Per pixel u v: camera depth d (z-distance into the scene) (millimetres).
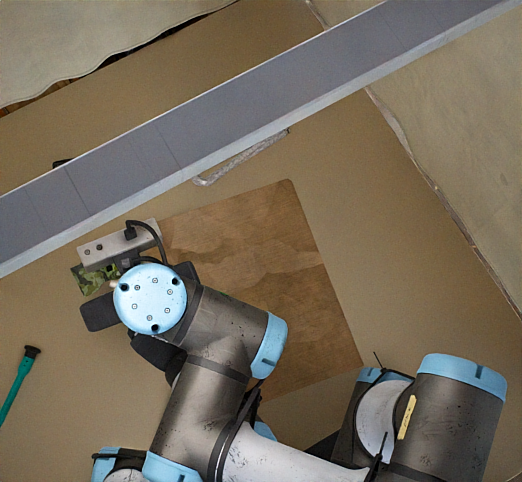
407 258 1118
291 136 1169
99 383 1060
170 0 1148
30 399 1052
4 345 1072
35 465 1028
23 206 390
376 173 1154
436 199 1144
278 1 1235
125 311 643
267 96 410
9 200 391
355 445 826
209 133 404
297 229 1126
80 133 1164
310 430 1047
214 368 668
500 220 1010
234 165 1133
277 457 635
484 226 1068
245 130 404
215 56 1205
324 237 1125
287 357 1073
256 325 685
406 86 1083
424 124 1070
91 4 1061
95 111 1174
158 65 1198
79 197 392
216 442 643
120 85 1188
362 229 1129
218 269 1107
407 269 1113
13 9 987
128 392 1057
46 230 387
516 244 1005
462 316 1095
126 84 1188
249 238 1121
